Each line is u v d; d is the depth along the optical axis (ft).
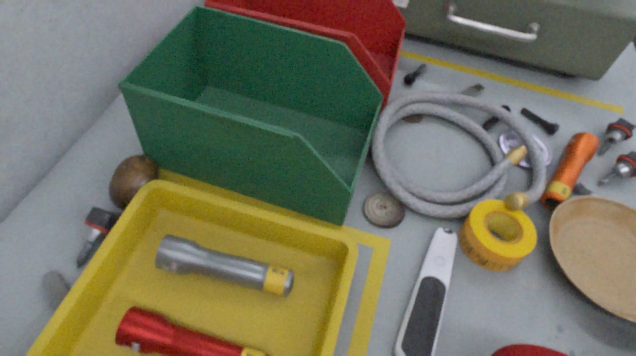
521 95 2.008
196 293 1.267
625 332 1.315
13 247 1.321
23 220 1.382
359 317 1.275
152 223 1.390
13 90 1.351
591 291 1.378
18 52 1.329
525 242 1.363
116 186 1.358
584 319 1.330
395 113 1.762
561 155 1.779
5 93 1.326
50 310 1.212
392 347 1.229
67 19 1.480
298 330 1.224
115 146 1.607
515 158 1.588
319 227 1.308
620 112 1.992
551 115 1.935
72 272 1.287
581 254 1.464
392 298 1.322
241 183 1.461
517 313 1.324
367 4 1.910
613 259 1.464
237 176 1.436
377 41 2.043
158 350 1.094
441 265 1.366
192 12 1.530
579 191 1.637
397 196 1.509
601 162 1.773
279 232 1.342
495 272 1.408
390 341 1.239
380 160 1.545
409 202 1.496
